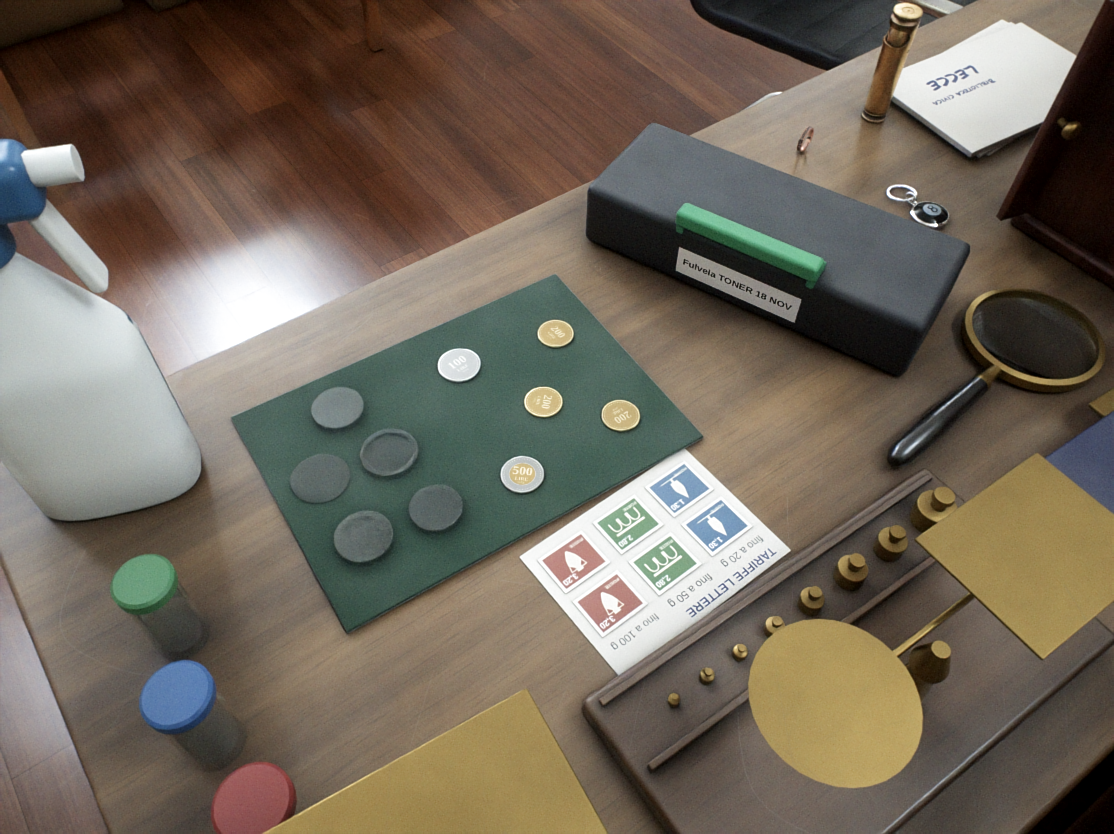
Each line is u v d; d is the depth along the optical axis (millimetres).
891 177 735
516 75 2102
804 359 620
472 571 522
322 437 573
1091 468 541
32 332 433
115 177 1870
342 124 1985
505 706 316
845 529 522
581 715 473
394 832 292
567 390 597
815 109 789
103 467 504
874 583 502
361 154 1925
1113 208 638
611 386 600
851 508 550
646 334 632
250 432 575
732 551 530
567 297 648
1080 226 664
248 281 1698
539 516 540
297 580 518
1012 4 891
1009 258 680
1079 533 421
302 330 631
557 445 571
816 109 789
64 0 2149
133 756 459
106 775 454
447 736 310
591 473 558
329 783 452
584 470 560
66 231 416
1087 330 631
